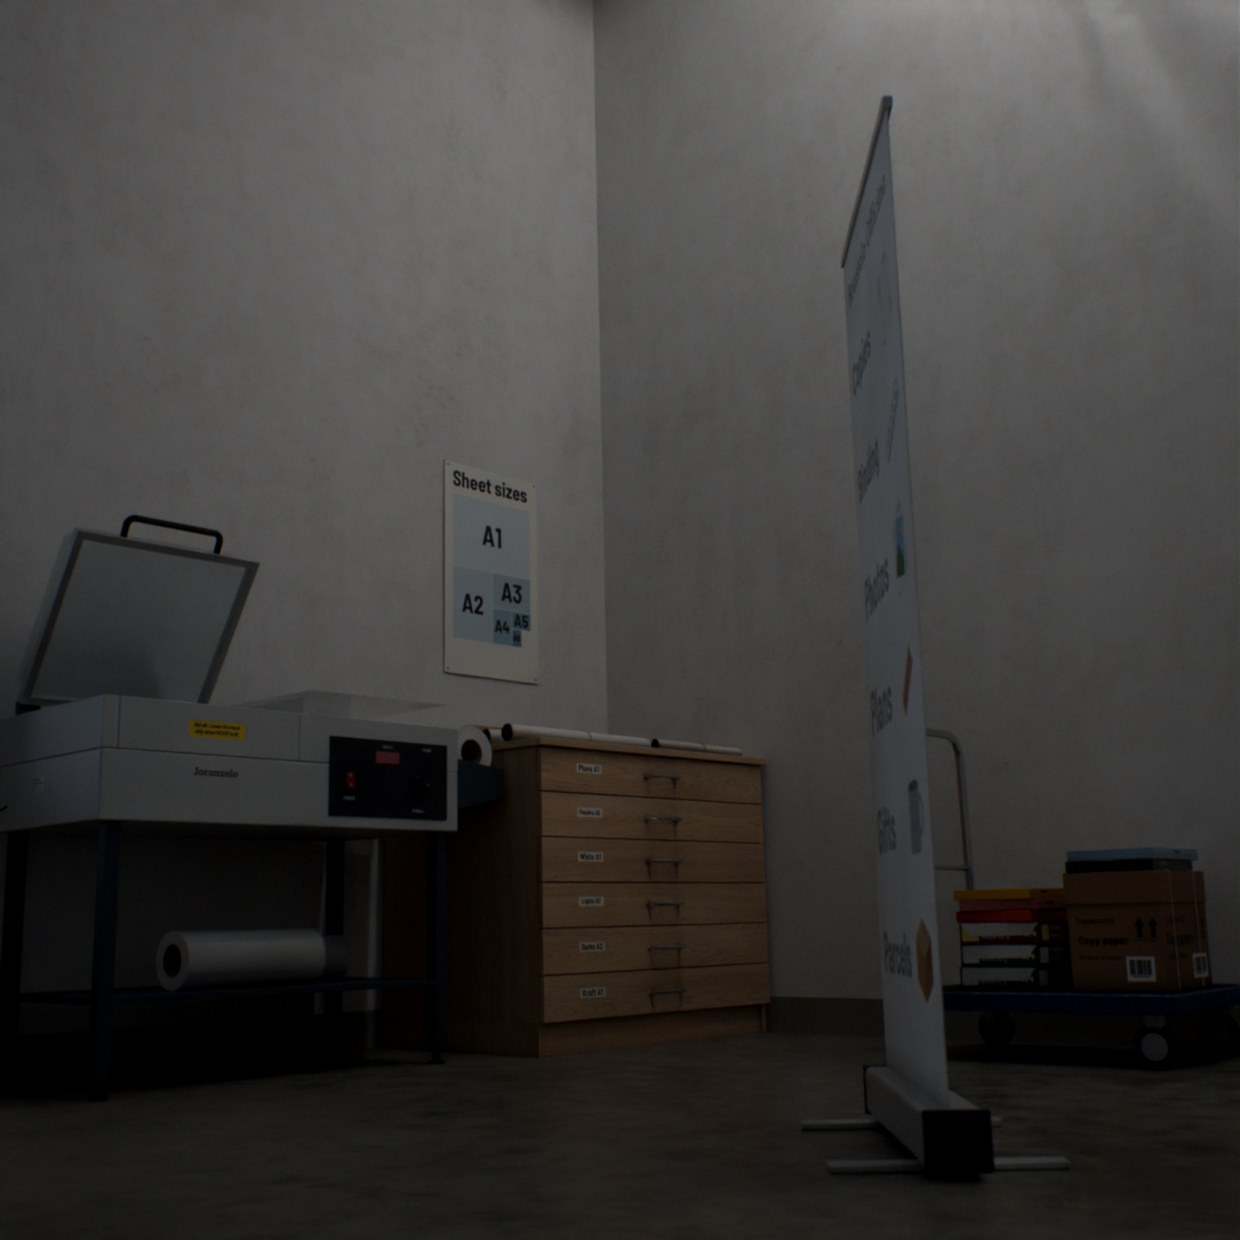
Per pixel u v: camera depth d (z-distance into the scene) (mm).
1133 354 4141
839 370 4846
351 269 4831
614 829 4305
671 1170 2168
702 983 4478
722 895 4604
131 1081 3622
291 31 4800
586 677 5333
